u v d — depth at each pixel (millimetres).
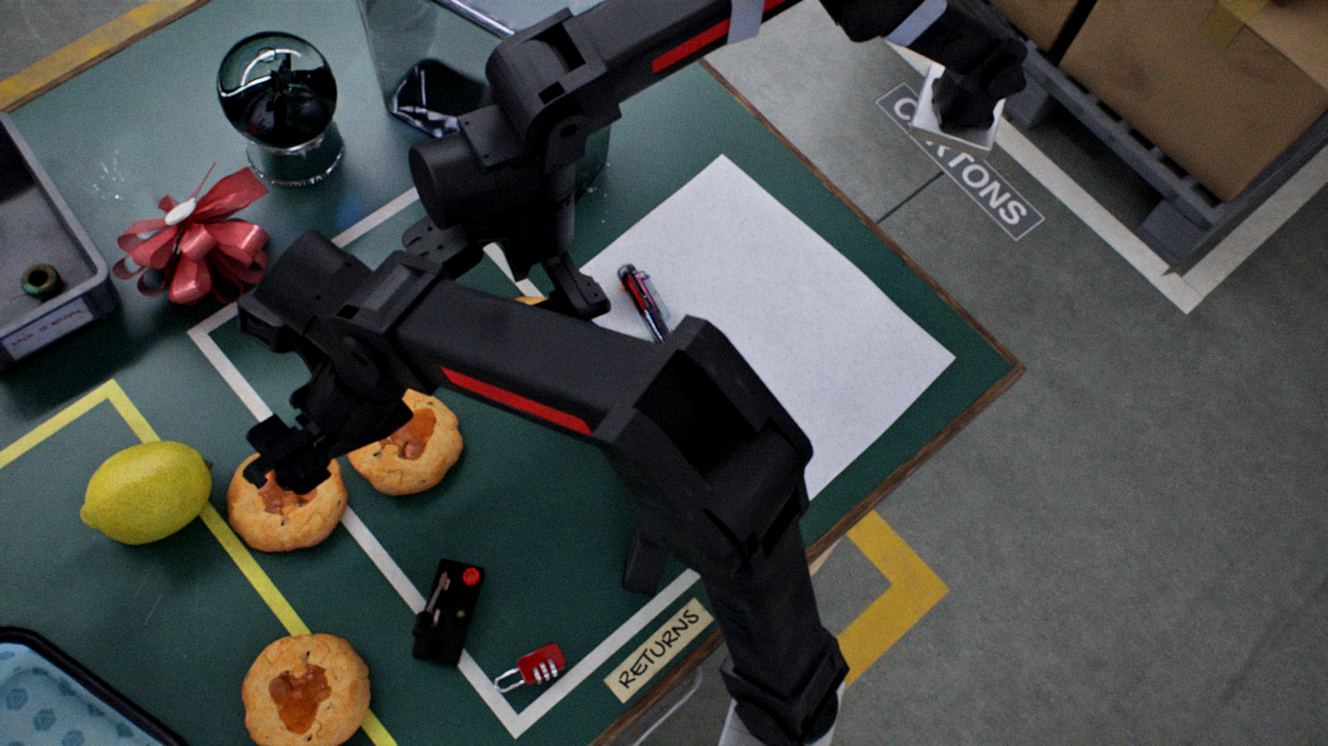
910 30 978
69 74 1168
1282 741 1783
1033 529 1880
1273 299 2091
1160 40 1885
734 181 1190
